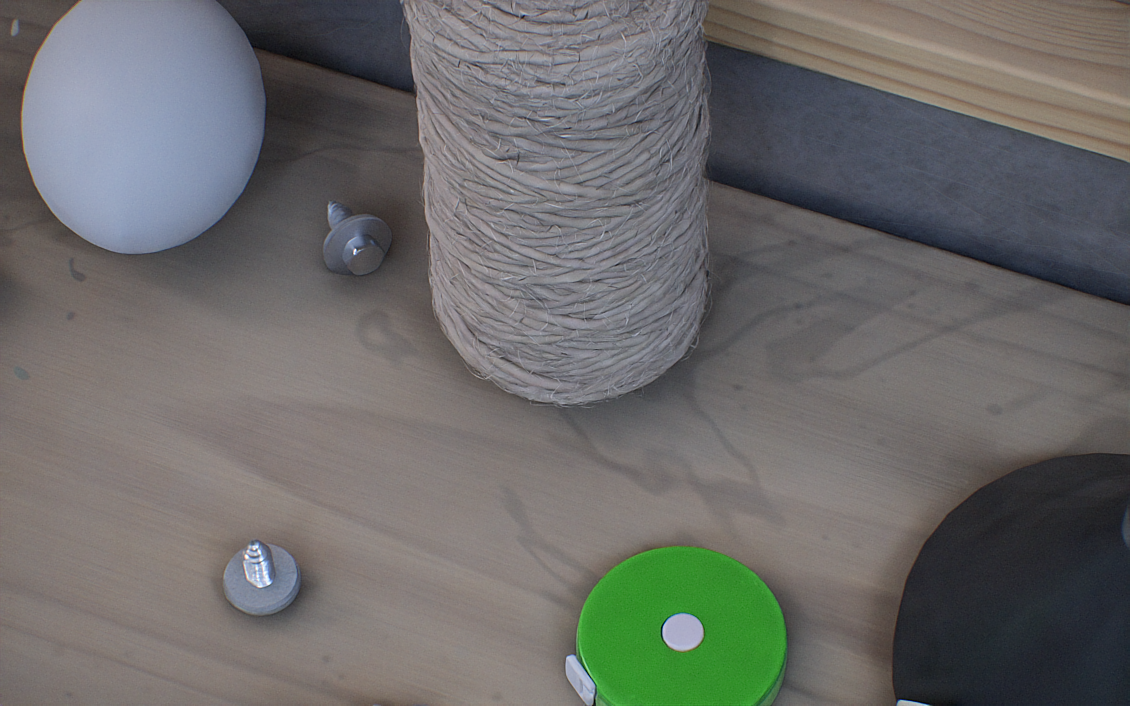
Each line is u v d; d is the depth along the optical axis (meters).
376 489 0.673
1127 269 0.699
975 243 0.714
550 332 0.645
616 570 0.648
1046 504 0.623
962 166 0.692
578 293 0.635
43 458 0.679
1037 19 0.662
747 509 0.670
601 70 0.573
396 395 0.690
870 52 0.667
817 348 0.697
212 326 0.702
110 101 0.669
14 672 0.644
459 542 0.664
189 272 0.712
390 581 0.658
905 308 0.704
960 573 0.628
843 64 0.674
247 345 0.699
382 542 0.665
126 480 0.675
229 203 0.695
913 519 0.668
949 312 0.704
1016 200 0.694
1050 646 0.599
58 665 0.645
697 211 0.642
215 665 0.645
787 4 0.666
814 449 0.680
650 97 0.592
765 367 0.694
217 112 0.678
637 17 0.576
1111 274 0.703
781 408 0.687
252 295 0.708
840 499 0.671
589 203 0.609
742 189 0.733
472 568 0.660
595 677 0.631
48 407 0.688
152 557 0.662
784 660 0.637
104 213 0.673
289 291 0.709
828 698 0.639
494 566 0.661
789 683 0.642
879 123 0.691
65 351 0.698
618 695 0.628
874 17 0.663
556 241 0.618
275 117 0.743
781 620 0.640
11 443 0.682
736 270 0.712
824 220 0.721
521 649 0.647
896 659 0.632
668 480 0.674
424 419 0.685
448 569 0.660
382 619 0.652
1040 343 0.698
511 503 0.671
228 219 0.722
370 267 0.704
